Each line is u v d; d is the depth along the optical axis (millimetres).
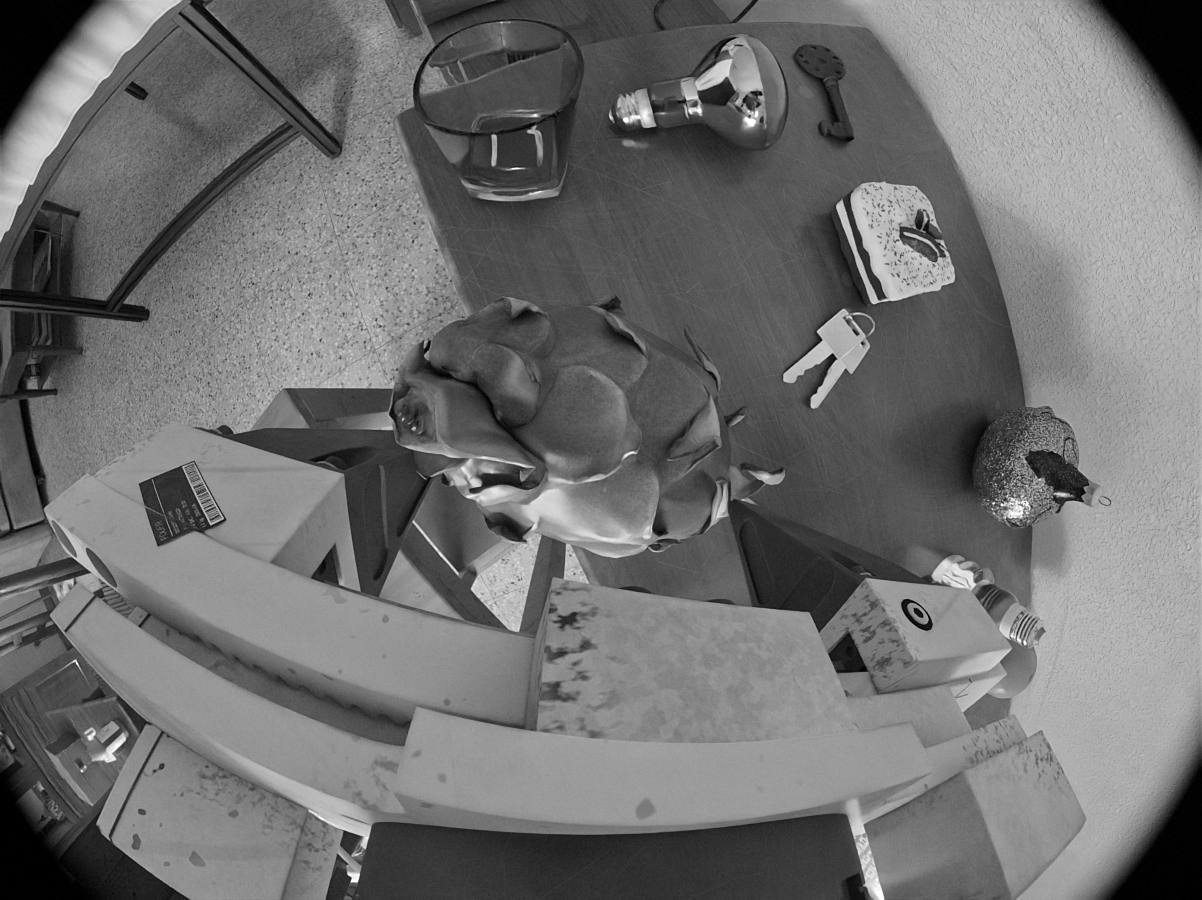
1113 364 159
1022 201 188
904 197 191
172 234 709
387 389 463
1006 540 284
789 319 241
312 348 1006
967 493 271
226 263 933
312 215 939
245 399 1011
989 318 248
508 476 84
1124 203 93
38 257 622
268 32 752
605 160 220
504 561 1130
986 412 261
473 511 847
